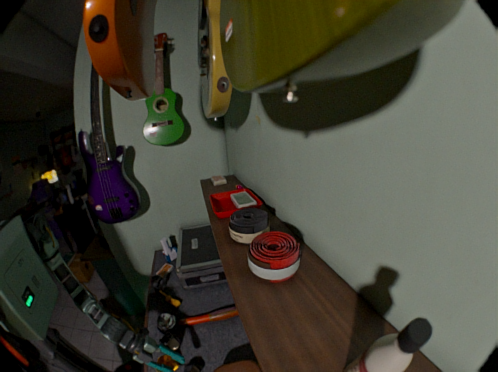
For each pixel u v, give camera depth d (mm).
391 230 159
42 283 205
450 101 70
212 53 289
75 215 1546
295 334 168
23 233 189
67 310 919
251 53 124
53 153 2546
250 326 186
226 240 380
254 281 265
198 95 848
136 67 203
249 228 342
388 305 153
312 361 128
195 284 730
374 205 182
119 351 770
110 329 261
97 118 588
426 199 115
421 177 118
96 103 564
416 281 120
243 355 429
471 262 59
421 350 79
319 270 271
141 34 197
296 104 298
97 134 606
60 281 338
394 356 57
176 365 363
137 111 763
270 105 394
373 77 142
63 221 1482
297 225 375
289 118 331
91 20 76
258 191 585
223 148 983
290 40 74
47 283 228
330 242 273
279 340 163
